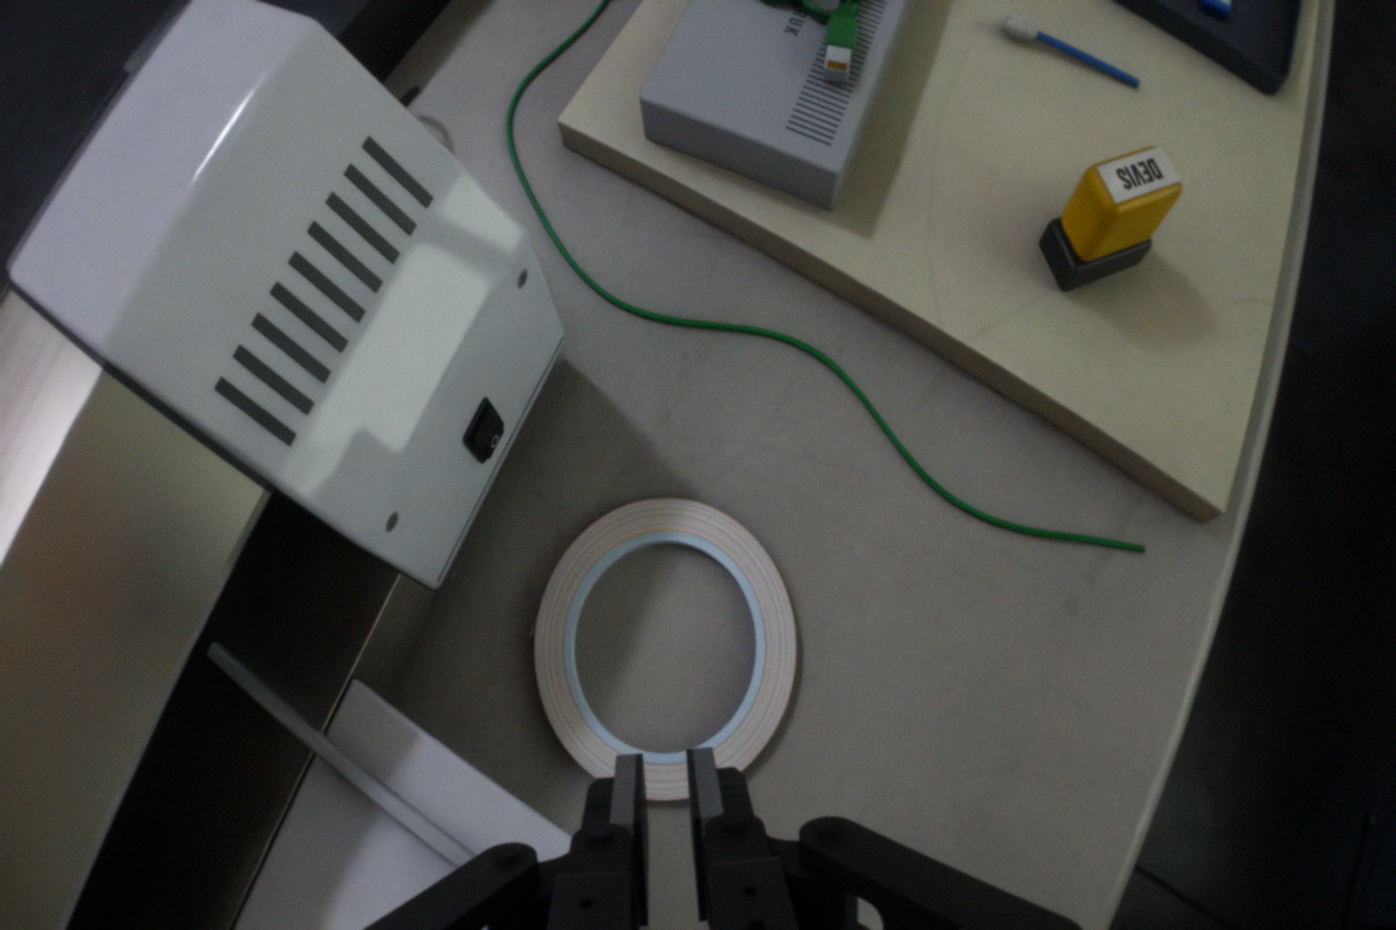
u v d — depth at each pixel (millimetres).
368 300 238
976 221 340
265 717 268
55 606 188
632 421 350
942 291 332
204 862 254
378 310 240
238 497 217
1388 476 1112
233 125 210
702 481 337
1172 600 295
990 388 334
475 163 404
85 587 193
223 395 213
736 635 316
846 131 331
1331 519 1109
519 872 136
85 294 198
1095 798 277
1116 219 277
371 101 233
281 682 272
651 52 391
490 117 413
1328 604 1069
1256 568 1108
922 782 289
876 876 123
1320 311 1223
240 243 213
